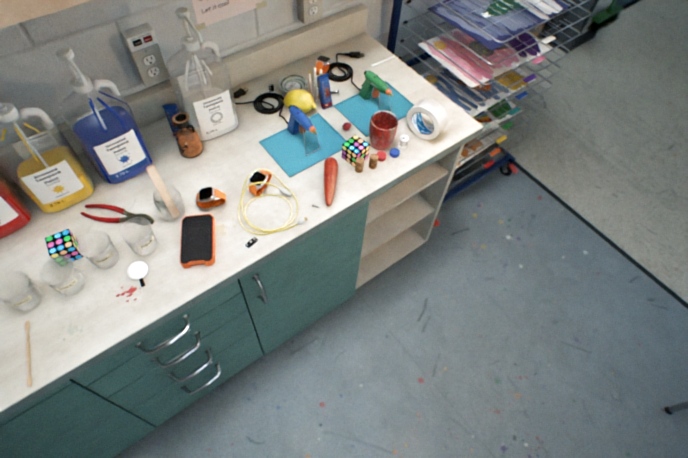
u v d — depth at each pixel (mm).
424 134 1377
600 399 1821
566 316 2016
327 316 1974
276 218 1213
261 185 1212
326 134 1387
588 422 1770
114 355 1084
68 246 1075
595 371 1883
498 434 1734
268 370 1836
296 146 1355
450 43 1778
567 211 2340
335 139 1377
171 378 1344
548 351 1924
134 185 1255
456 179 2255
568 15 2946
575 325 1994
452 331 1958
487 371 1867
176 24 1251
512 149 2568
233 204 1233
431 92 1516
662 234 2284
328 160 1279
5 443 1061
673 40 3228
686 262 2197
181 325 1184
